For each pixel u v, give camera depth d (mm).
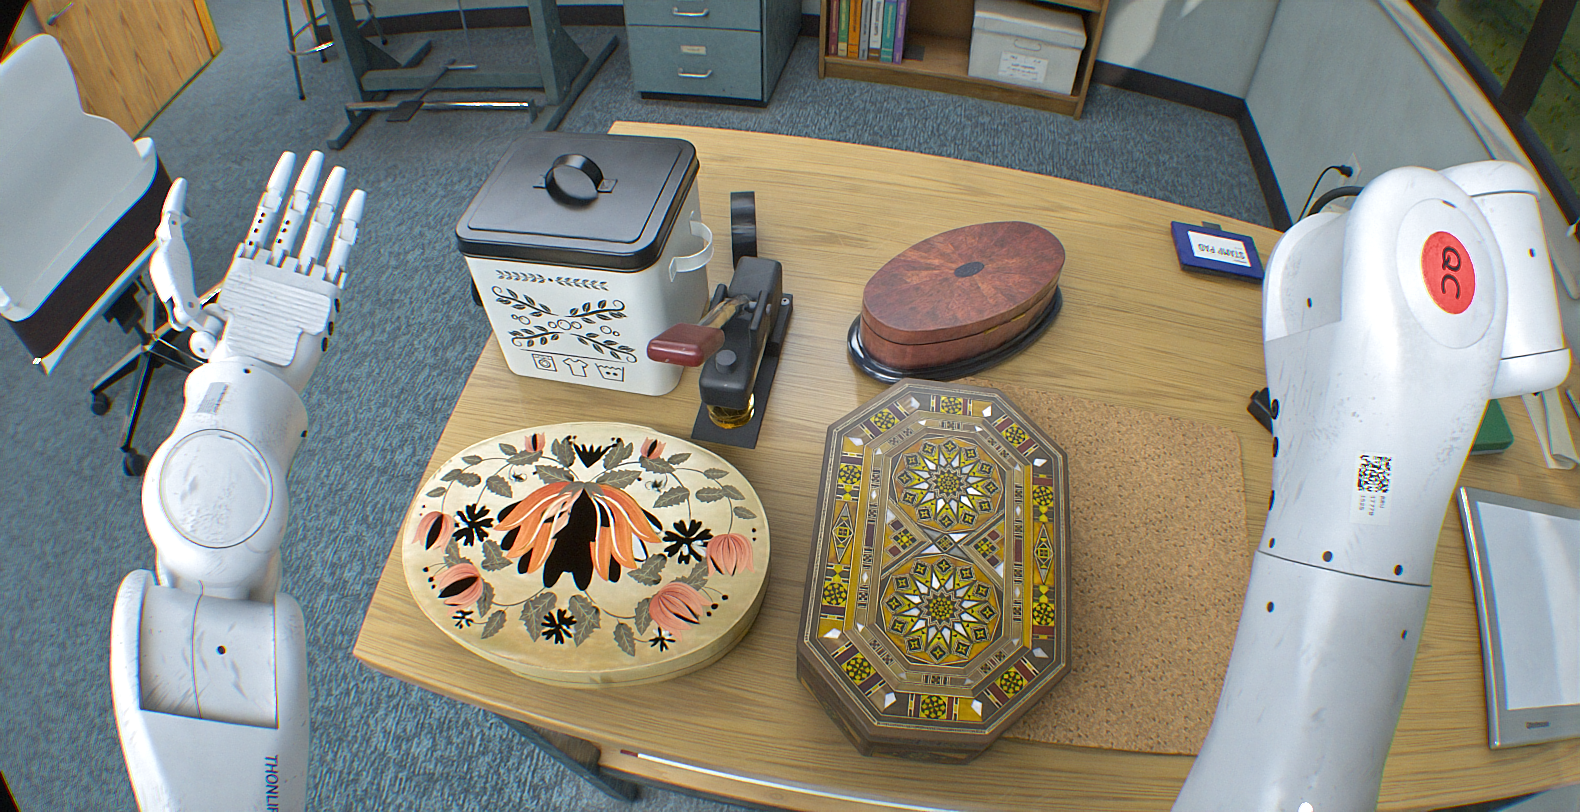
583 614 578
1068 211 947
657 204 649
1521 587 626
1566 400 818
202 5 2904
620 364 735
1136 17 2501
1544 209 1005
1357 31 1712
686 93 2491
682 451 663
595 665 555
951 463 637
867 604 568
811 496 713
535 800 1336
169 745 212
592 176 647
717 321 612
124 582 234
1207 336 839
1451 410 215
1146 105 2709
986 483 627
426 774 1340
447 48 2883
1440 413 216
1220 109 2710
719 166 972
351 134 2508
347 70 2402
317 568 1575
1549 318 219
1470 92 1247
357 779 1312
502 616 572
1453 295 213
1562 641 581
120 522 1581
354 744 1355
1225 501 713
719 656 620
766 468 728
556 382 777
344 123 2489
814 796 1085
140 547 1547
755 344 706
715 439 743
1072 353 816
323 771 1309
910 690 532
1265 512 711
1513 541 660
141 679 218
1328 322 261
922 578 581
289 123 2630
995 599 572
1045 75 2501
